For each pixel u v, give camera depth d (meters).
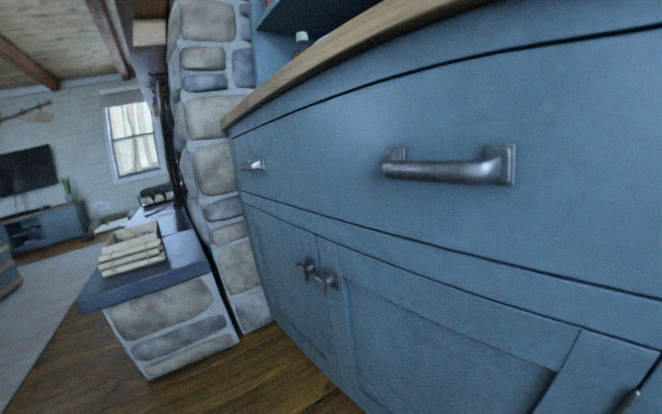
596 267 0.101
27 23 1.094
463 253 0.193
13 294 0.957
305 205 0.394
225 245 0.791
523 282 0.147
